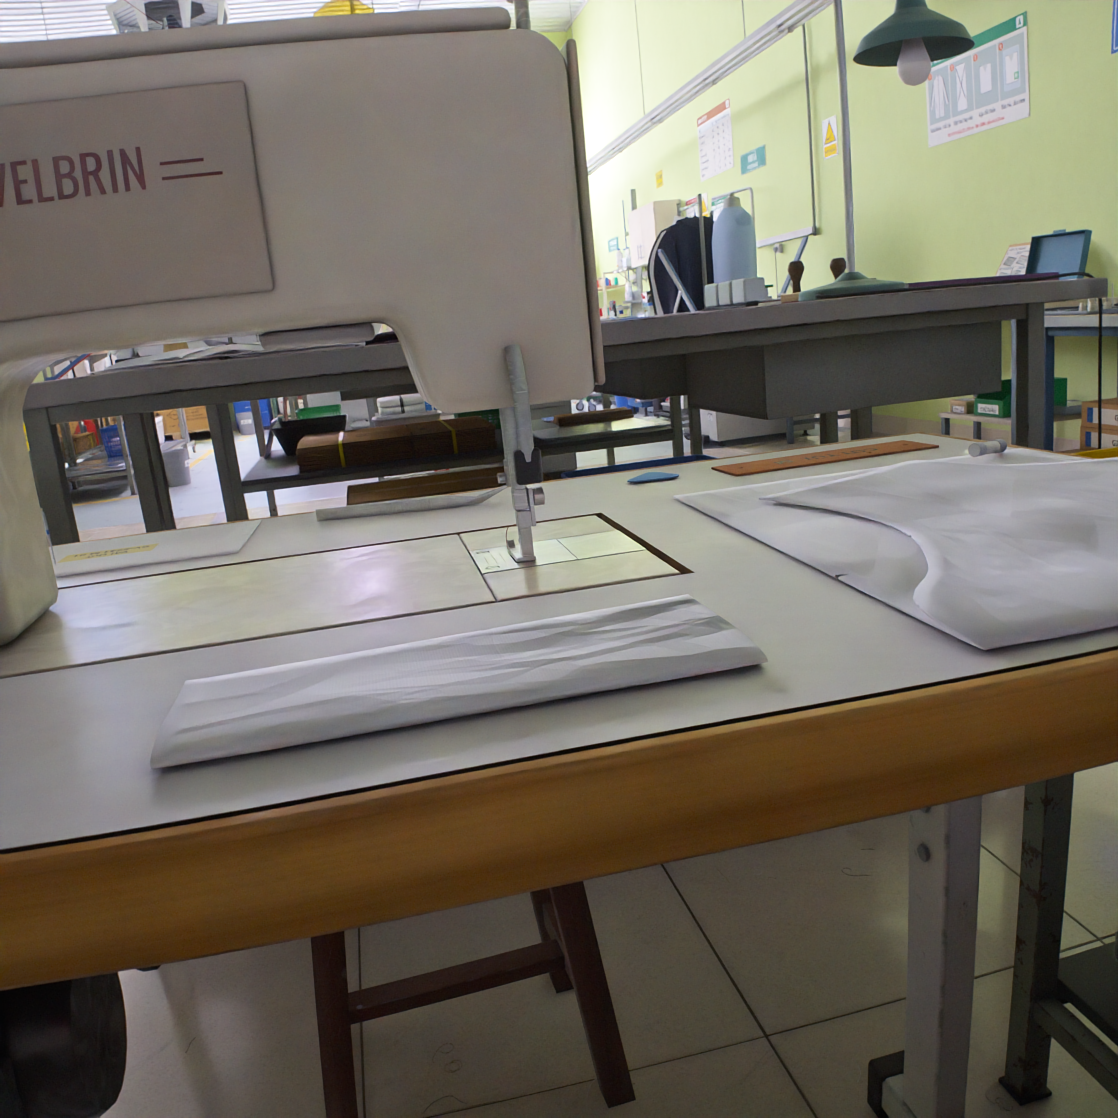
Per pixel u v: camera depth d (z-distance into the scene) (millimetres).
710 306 2046
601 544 555
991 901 1383
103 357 9113
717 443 6664
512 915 1476
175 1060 1217
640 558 513
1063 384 4288
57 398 1247
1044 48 4323
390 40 436
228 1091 1156
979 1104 1022
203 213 431
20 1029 456
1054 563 409
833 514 564
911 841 887
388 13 441
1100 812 1578
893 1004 1200
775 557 487
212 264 436
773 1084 1093
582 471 3169
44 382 1240
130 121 415
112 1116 1122
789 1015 1204
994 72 4694
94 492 7509
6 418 485
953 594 376
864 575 431
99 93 413
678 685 329
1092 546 430
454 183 455
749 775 290
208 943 265
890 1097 989
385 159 446
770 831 296
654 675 330
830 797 298
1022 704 306
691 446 3324
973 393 1709
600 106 11548
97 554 674
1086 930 1287
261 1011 1306
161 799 282
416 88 442
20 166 409
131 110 414
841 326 1516
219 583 554
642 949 1365
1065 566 402
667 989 1277
